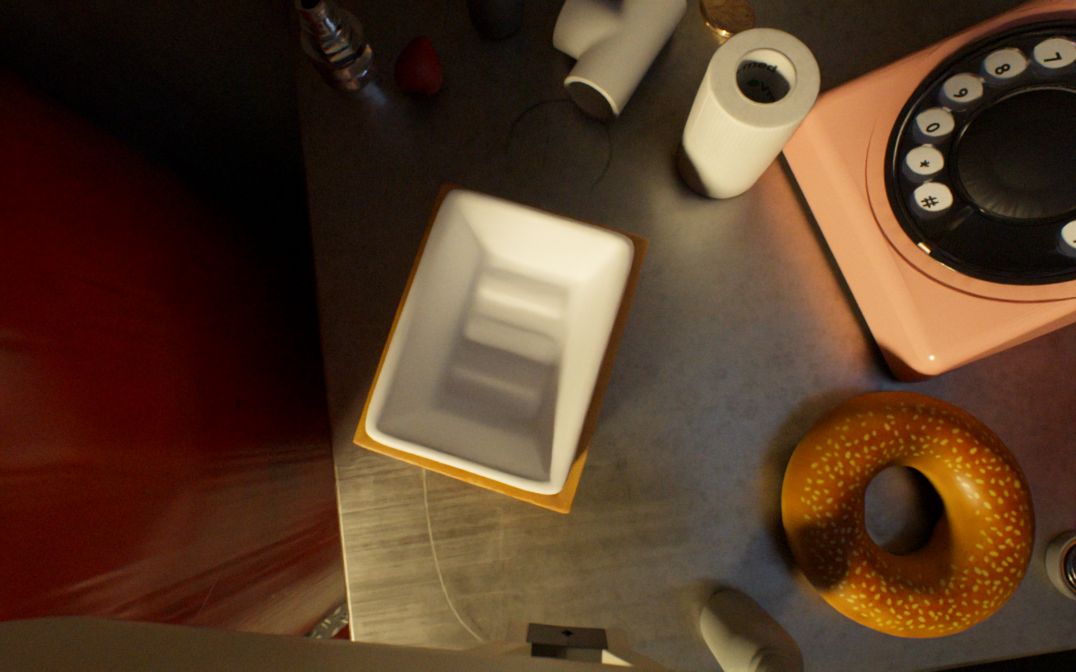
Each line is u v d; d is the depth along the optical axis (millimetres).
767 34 239
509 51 325
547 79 321
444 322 272
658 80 319
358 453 294
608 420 292
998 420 285
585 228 257
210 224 325
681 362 295
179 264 264
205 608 264
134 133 466
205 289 277
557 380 268
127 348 213
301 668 95
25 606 170
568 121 317
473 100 321
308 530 357
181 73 407
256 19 369
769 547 280
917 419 253
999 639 270
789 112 234
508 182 313
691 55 320
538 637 141
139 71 399
